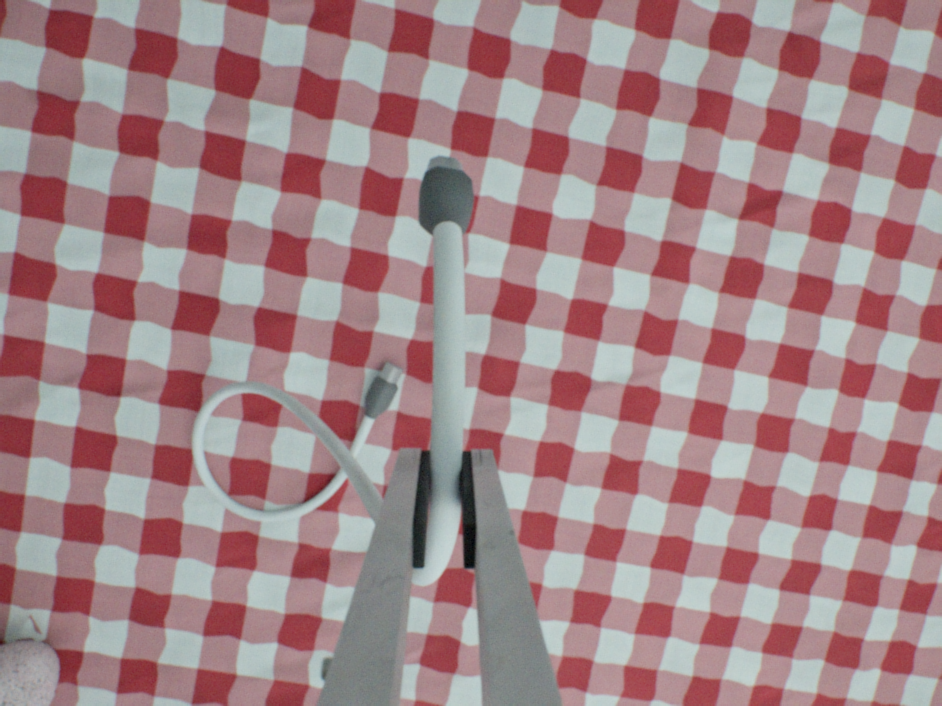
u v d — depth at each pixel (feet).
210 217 1.330
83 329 1.331
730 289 1.461
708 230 1.438
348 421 1.409
